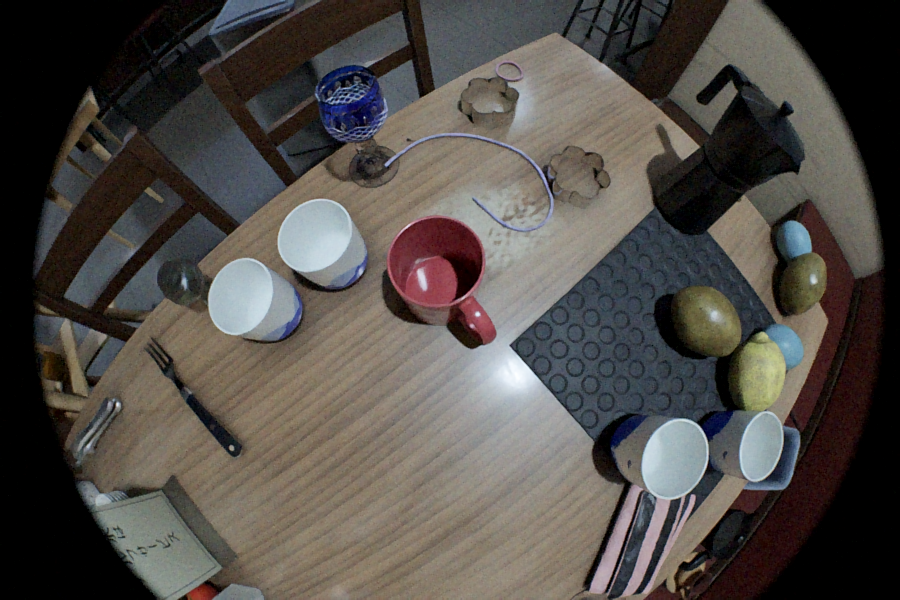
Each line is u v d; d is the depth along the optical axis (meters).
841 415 0.482
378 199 0.392
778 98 0.666
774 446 0.252
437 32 1.432
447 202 0.391
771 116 0.211
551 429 0.332
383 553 0.298
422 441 0.328
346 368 0.345
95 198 0.345
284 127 0.560
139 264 0.511
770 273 0.379
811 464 0.486
